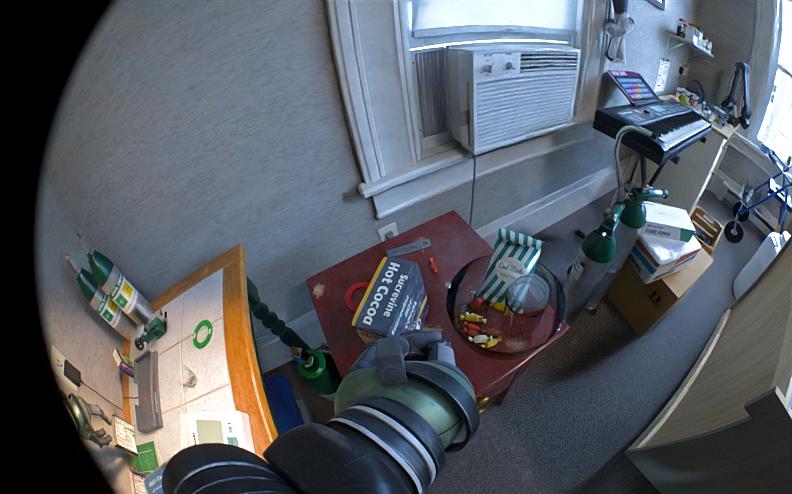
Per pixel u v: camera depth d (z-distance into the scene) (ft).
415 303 1.426
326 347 2.265
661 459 1.695
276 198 2.181
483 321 1.610
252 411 0.979
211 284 1.536
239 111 1.504
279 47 1.386
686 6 3.243
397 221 3.250
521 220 4.639
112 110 0.544
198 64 1.013
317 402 3.124
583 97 3.532
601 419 2.890
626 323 3.841
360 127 2.184
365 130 2.233
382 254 2.037
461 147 3.025
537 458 2.640
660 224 2.753
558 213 5.248
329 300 1.765
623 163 5.714
